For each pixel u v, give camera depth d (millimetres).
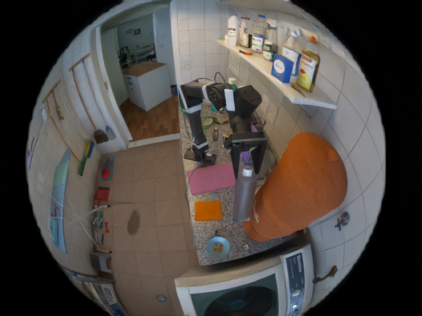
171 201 1679
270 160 912
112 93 1482
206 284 490
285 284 443
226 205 759
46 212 520
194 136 761
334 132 376
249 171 414
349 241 235
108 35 1379
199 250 628
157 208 1626
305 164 267
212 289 470
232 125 419
